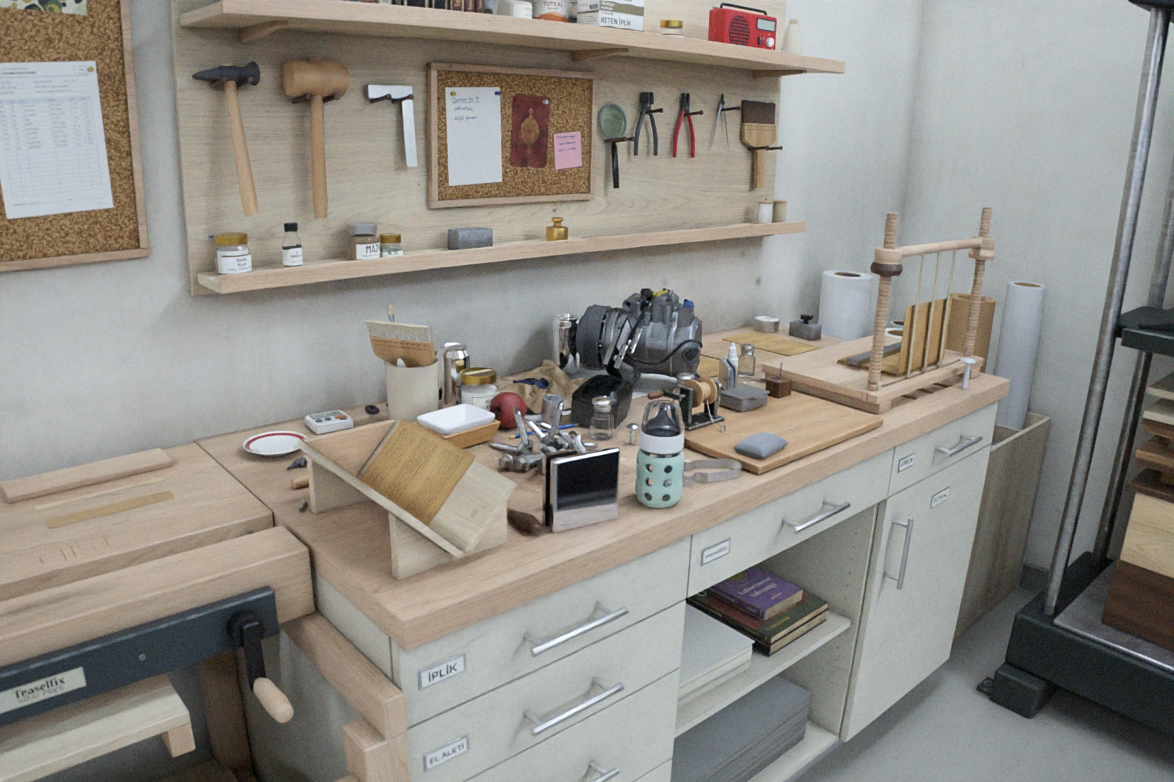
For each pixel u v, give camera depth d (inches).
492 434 61.60
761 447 57.65
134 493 51.37
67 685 37.75
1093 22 93.30
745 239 95.30
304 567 45.83
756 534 58.27
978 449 81.10
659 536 50.08
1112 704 81.05
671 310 71.21
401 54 62.88
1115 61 92.41
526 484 54.74
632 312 72.17
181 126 54.00
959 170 109.47
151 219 54.88
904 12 105.99
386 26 54.71
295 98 58.53
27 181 49.00
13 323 50.79
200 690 65.14
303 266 57.11
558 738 49.92
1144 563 80.23
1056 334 103.77
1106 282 97.99
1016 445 98.64
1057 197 100.55
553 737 49.59
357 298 66.40
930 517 77.21
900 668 81.81
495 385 70.99
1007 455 97.35
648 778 57.29
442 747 43.86
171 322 57.42
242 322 60.79
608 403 61.69
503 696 45.99
